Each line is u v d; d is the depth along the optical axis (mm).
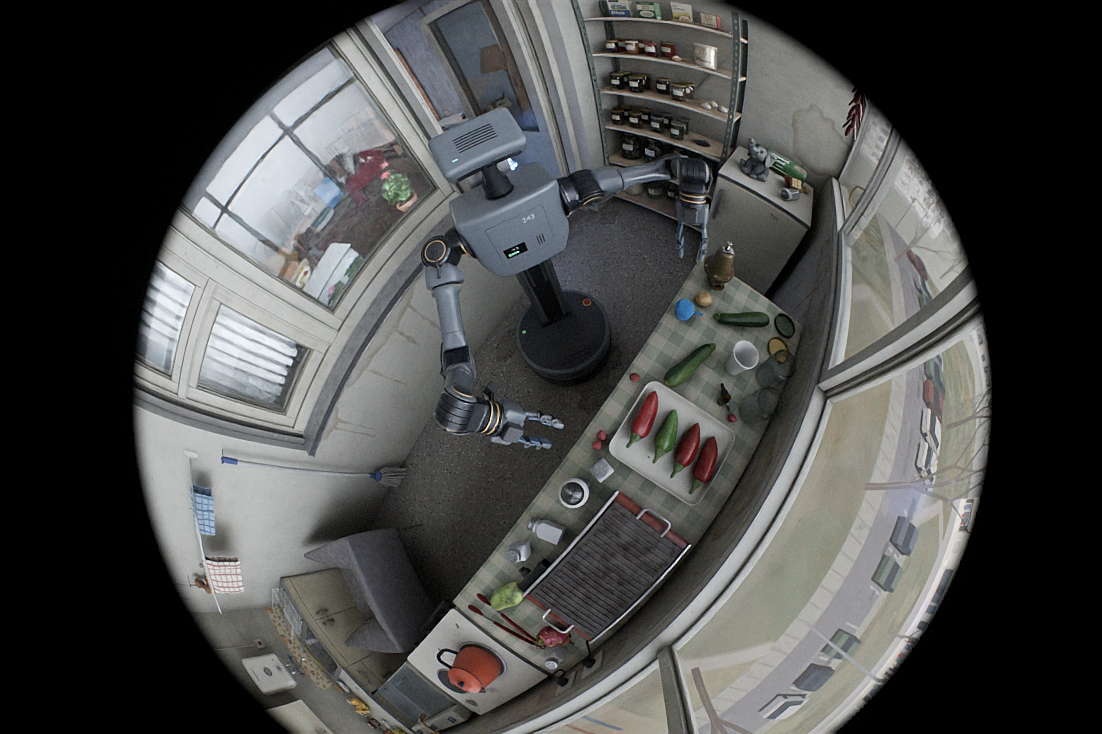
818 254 760
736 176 915
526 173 601
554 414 1712
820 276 689
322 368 1005
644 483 735
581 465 777
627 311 1766
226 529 508
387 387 1374
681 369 728
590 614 600
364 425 1345
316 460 1100
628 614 653
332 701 492
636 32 445
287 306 688
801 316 799
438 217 1093
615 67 826
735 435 710
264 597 755
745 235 1190
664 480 723
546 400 1739
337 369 1051
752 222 1072
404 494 1791
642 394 771
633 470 748
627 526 643
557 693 514
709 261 737
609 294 1814
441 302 698
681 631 474
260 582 738
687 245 1795
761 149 704
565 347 1507
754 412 710
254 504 723
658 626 514
